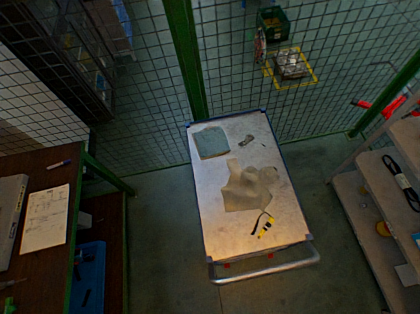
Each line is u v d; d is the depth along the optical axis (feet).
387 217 4.137
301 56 8.725
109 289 4.865
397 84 4.856
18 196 3.535
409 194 4.306
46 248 3.239
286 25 8.615
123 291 4.830
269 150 3.607
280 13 9.276
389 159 4.674
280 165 3.471
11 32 4.581
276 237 2.984
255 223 3.084
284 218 3.093
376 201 4.326
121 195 5.885
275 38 9.035
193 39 3.041
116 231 5.451
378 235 5.130
